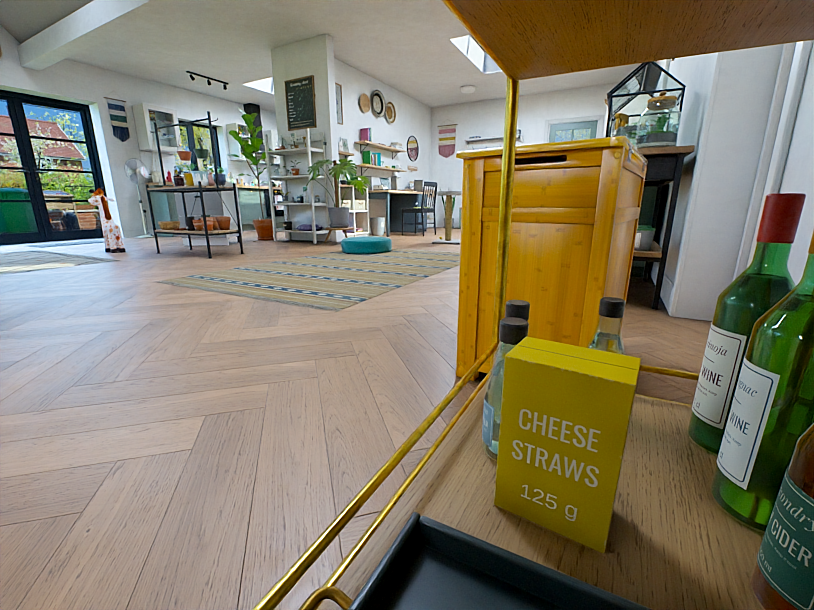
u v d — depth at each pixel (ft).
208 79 20.303
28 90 16.449
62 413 3.036
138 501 2.127
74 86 17.748
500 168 3.010
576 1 1.100
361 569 0.989
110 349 4.417
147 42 15.798
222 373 3.781
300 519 2.012
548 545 1.057
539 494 1.098
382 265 10.449
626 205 3.152
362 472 2.371
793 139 2.384
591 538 1.034
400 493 1.261
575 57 1.526
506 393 1.085
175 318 5.644
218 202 15.612
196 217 15.759
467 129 26.239
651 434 1.568
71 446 2.614
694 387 3.446
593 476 0.992
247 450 2.585
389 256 12.284
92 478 2.305
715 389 1.396
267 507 2.092
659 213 9.245
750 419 1.067
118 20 12.274
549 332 3.086
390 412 3.063
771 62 4.492
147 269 10.094
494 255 3.227
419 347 4.463
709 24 1.227
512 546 1.055
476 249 3.284
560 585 0.860
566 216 2.794
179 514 2.039
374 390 3.429
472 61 18.383
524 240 3.043
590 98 22.337
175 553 1.805
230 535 1.910
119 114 19.462
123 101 19.560
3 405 3.152
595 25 1.249
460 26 14.700
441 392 3.388
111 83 19.042
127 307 6.272
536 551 1.039
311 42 15.657
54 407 3.127
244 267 10.218
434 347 4.461
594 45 1.408
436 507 1.196
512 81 1.812
